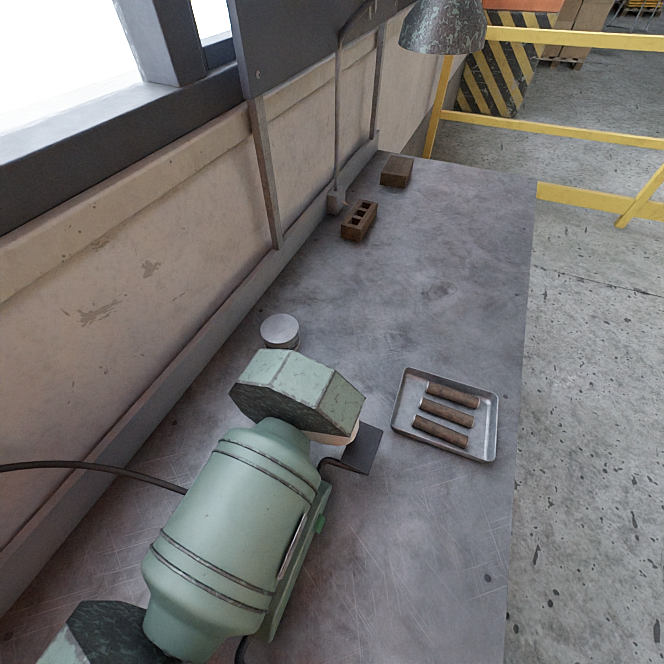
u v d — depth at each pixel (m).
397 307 0.853
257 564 0.342
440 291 0.891
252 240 0.852
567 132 2.277
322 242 1.028
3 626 0.469
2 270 0.358
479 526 0.543
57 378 0.488
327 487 0.543
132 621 0.366
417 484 0.583
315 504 0.487
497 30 2.057
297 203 1.021
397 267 0.953
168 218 0.580
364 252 0.997
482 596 0.488
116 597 0.487
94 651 0.278
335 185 1.065
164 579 0.318
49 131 0.402
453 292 0.889
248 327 0.809
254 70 0.548
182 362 0.657
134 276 0.553
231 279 0.820
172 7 0.462
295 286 0.902
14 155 0.361
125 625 0.349
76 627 0.298
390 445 0.626
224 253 0.760
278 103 0.714
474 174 1.308
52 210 0.401
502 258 0.980
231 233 0.760
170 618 0.320
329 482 0.585
